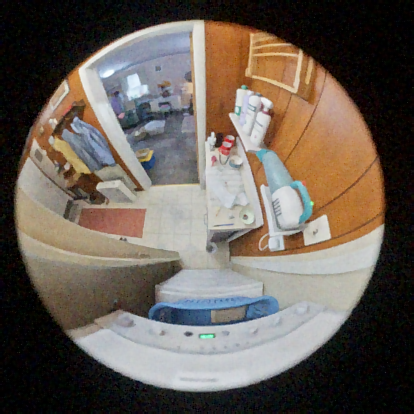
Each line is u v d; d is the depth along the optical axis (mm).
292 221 262
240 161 832
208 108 685
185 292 487
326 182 183
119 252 337
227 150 836
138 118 2863
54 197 1141
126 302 401
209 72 395
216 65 335
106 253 267
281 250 414
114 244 321
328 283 115
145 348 62
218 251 1423
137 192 1833
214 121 797
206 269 1330
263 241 591
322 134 149
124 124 2807
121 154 1042
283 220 288
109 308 262
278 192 314
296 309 149
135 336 100
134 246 456
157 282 893
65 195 1540
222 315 380
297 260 285
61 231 116
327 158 160
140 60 847
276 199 320
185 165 2038
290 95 197
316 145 190
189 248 1449
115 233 1525
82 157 757
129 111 2702
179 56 1185
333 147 125
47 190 874
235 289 484
